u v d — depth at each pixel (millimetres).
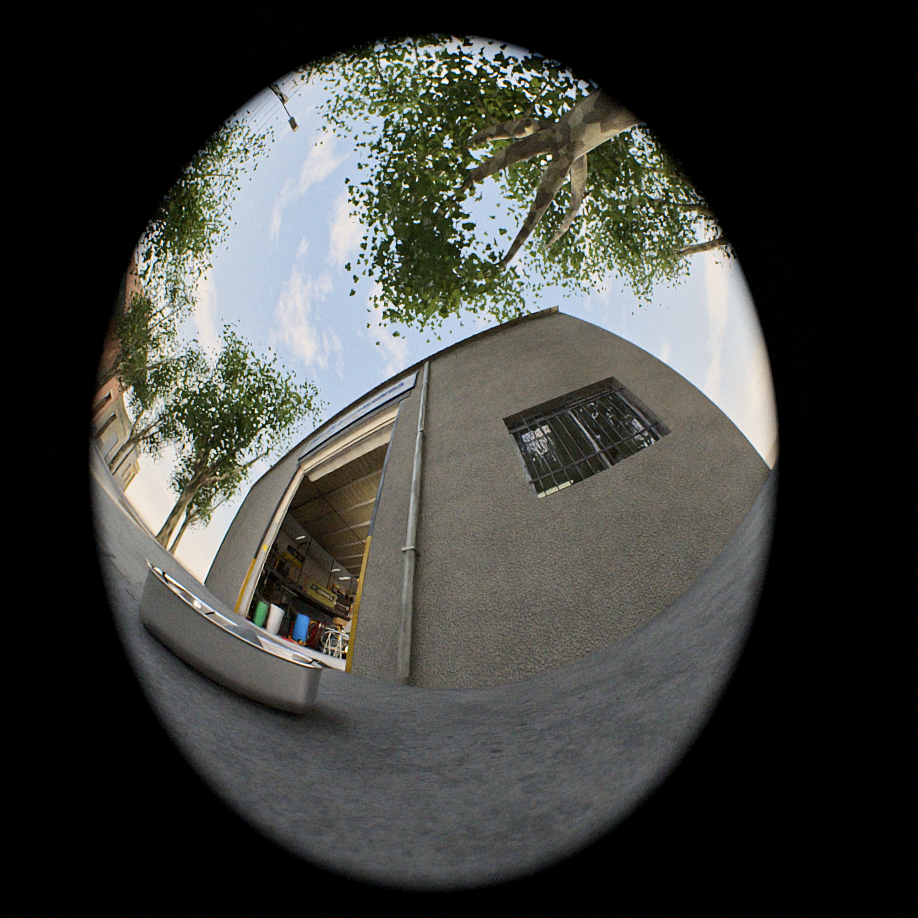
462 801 55
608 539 974
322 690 369
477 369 3503
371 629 1344
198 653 77
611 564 875
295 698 147
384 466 2776
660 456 983
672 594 495
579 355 2408
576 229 3058
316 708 218
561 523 1239
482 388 2960
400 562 1671
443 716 323
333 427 5447
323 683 469
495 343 4056
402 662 1006
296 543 10706
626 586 739
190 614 91
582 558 1015
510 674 815
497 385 2828
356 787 60
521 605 1050
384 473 2664
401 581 1543
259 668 135
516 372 2842
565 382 2171
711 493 501
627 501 1017
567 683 359
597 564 933
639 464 1089
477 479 1888
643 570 711
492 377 3056
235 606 2286
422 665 1044
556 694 301
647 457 1066
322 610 10343
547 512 1349
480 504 1696
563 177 992
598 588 847
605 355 2122
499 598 1145
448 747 160
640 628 524
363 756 114
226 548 4942
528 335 3652
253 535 3909
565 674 503
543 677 634
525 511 1450
